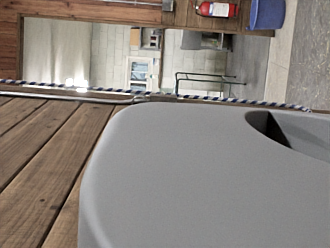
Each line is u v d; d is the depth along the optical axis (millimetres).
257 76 6492
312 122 110
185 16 5671
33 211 980
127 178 61
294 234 51
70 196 1071
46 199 1046
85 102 2142
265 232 51
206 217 53
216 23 5691
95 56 13158
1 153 1331
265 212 55
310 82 4208
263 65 6165
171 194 58
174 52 9667
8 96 2142
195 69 9735
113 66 13214
